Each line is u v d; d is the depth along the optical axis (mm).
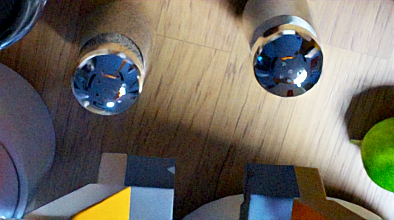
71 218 185
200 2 578
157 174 207
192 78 594
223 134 606
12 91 574
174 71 592
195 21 582
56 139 607
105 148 609
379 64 591
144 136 607
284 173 212
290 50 498
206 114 602
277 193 203
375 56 590
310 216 198
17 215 557
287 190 204
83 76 503
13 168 547
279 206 203
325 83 595
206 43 586
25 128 564
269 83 505
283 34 500
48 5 578
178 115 602
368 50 588
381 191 620
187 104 600
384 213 625
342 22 582
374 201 622
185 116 602
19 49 587
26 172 551
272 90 508
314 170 214
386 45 587
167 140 608
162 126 604
